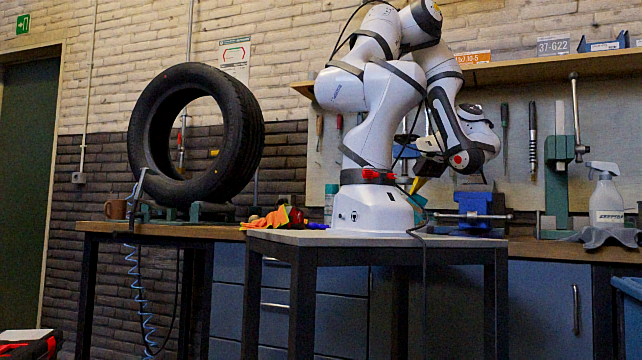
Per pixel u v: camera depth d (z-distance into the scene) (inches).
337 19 85.53
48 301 109.21
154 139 81.84
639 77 64.38
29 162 126.81
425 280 29.27
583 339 41.51
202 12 99.14
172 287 94.70
